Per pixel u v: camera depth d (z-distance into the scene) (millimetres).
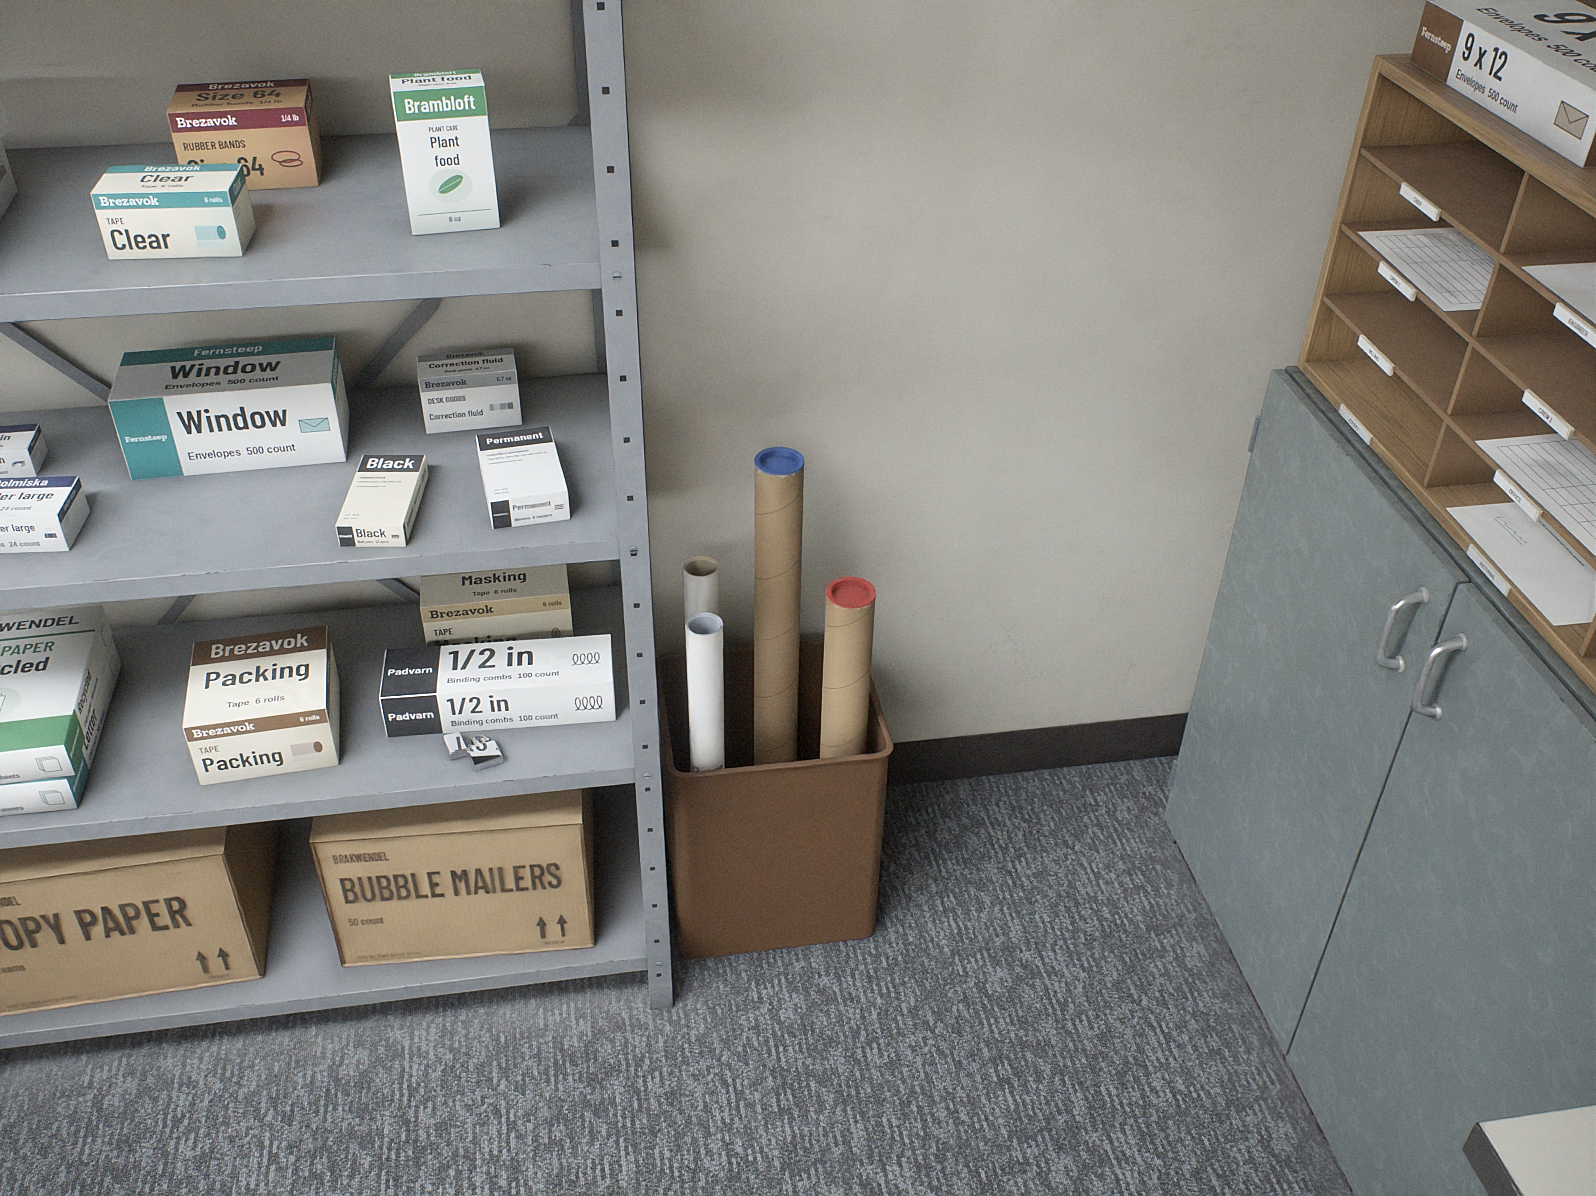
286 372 1758
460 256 1485
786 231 1933
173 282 1427
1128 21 1840
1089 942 2320
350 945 2089
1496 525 1634
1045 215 1980
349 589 2157
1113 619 2442
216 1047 2140
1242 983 2261
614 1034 2169
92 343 1869
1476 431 1610
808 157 1877
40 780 1793
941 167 1915
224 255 1473
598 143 1405
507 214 1571
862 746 2125
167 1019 2045
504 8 1709
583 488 1768
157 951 2023
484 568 1679
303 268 1457
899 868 2437
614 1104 2076
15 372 1875
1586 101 1417
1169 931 2340
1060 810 2549
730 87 1807
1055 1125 2061
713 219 1906
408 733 1939
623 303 1509
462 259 1479
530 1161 2004
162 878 1944
